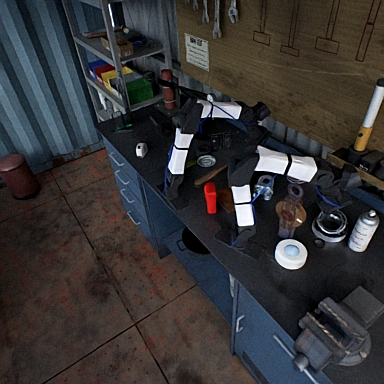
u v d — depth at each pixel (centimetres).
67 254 234.3
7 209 276.5
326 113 127.5
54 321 195.2
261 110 130.0
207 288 182.0
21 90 266.6
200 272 190.4
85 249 236.9
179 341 181.1
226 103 123.1
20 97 267.6
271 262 113.3
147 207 190.3
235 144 172.1
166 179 140.1
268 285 106.5
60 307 202.1
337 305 82.3
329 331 84.0
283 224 115.5
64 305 203.0
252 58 149.0
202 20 161.6
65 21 256.6
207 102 119.4
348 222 125.1
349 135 122.9
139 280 213.3
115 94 238.5
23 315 199.6
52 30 253.8
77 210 269.7
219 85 180.3
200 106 114.2
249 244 118.8
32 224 260.5
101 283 213.6
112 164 214.9
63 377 170.7
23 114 275.4
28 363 177.3
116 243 239.3
